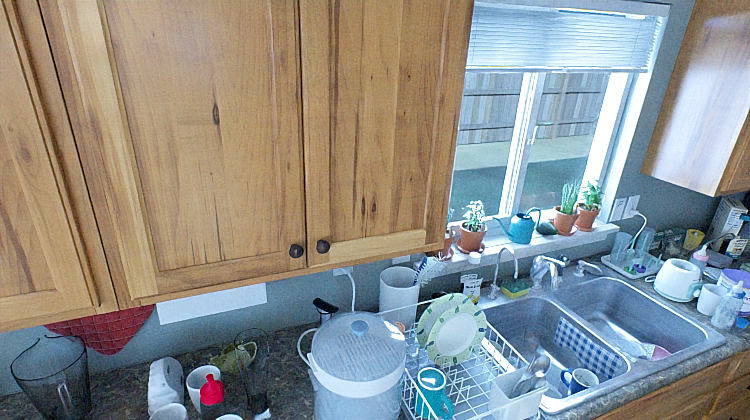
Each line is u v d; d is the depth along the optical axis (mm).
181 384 1133
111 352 1130
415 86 868
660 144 1721
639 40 1536
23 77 601
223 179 783
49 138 647
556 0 1298
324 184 864
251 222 840
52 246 704
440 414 1037
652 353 1512
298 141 805
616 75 1697
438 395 1015
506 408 995
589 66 1478
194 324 1233
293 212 861
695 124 1591
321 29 740
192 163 749
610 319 1776
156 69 669
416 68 852
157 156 721
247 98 743
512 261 1710
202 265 831
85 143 681
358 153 876
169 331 1209
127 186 714
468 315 1187
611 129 1748
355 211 930
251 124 764
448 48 855
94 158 695
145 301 829
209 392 937
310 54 750
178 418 980
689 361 1307
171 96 693
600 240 1884
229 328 1288
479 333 1222
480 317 1201
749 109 1429
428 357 1272
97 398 1089
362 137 865
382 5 774
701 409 1488
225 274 854
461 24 846
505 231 1623
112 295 798
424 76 867
